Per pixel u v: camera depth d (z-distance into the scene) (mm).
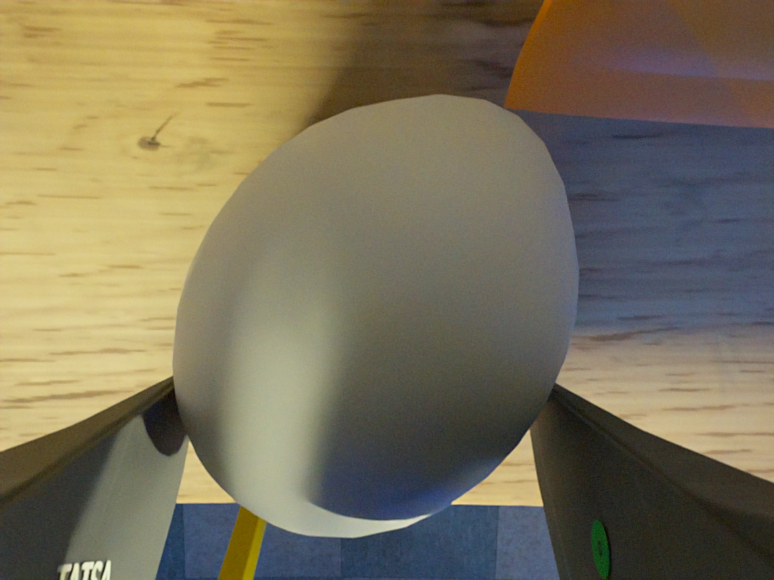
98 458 107
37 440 106
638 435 113
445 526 1222
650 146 165
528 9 158
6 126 163
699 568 87
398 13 157
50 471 95
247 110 162
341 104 162
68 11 157
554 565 1242
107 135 164
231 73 160
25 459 98
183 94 162
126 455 118
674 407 182
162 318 175
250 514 972
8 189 167
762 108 141
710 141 165
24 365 178
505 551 1235
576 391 181
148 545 132
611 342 177
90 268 172
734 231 171
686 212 169
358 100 162
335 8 157
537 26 137
